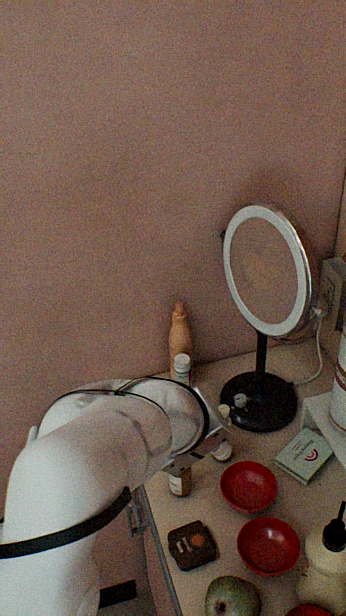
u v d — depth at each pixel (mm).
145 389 662
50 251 1011
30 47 822
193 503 1010
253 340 1263
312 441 1077
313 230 1139
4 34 804
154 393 656
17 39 812
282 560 924
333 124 1020
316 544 806
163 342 1197
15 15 795
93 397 598
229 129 973
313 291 893
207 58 897
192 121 948
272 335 989
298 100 977
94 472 455
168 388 661
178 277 1115
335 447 990
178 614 874
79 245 1019
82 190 963
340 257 1165
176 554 925
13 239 979
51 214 973
